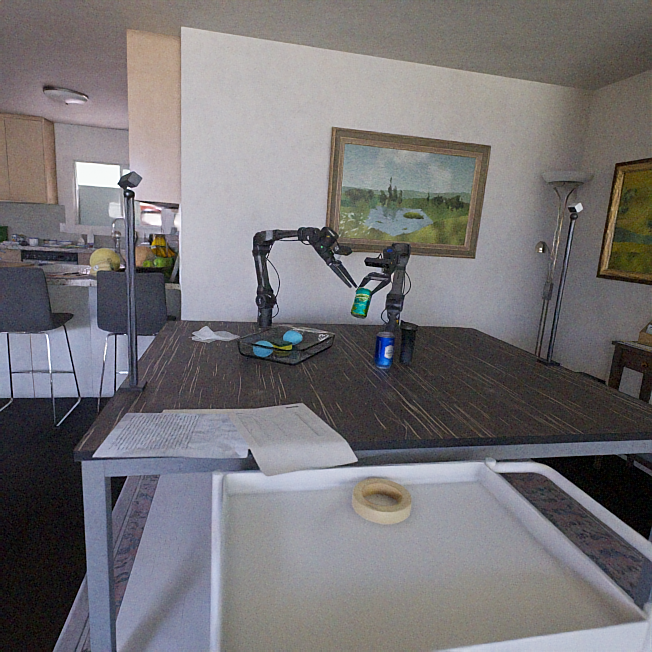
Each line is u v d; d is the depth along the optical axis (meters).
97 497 0.924
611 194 2.976
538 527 0.797
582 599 0.664
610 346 3.024
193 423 1.037
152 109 2.811
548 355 1.770
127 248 1.143
